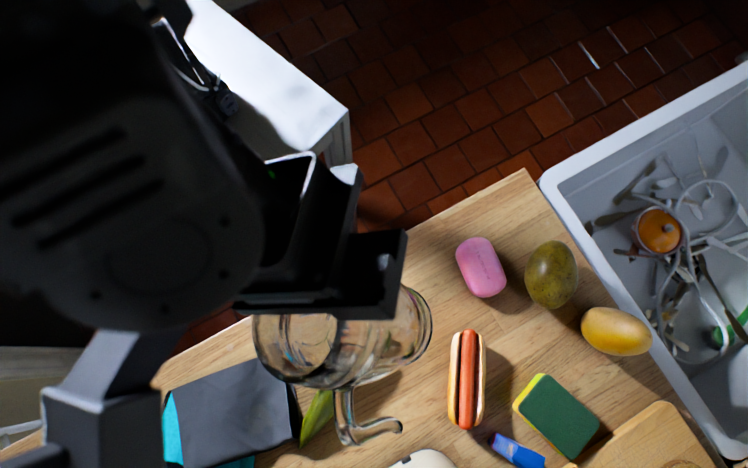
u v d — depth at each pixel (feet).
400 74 5.928
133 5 0.411
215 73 2.264
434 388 2.088
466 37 6.113
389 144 5.677
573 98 5.924
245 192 0.416
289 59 5.931
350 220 0.712
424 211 5.447
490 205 2.330
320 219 0.705
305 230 0.670
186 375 2.065
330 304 0.694
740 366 2.708
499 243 2.279
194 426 1.963
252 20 6.070
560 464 2.021
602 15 6.288
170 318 0.450
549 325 2.181
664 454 1.979
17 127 0.293
